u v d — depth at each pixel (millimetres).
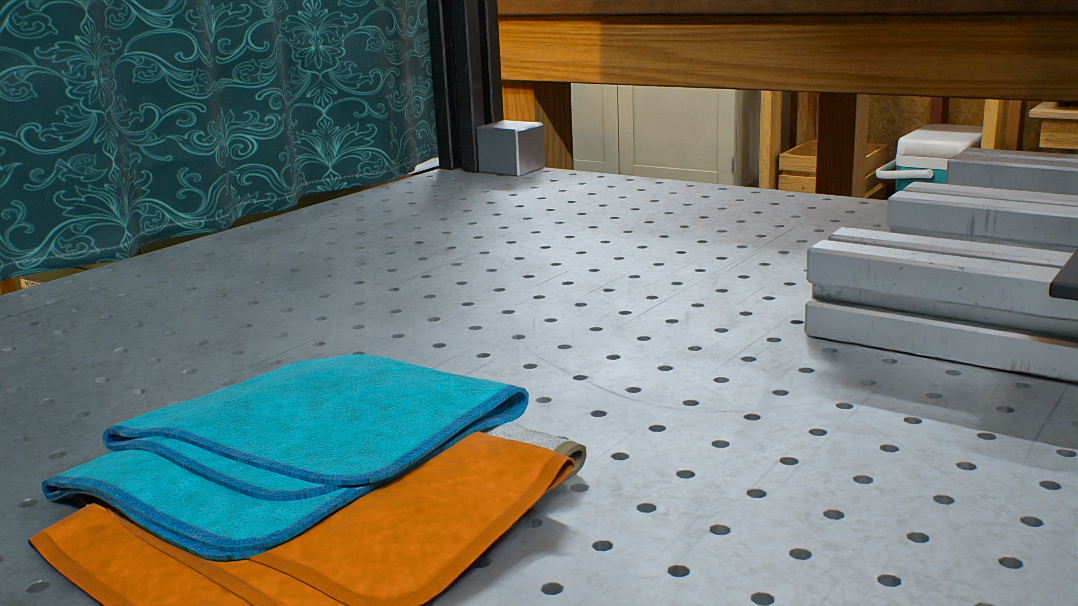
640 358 445
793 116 4061
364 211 723
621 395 410
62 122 599
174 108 657
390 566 286
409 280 566
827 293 455
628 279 550
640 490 338
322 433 344
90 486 326
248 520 303
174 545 305
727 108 3583
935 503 322
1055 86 779
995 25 790
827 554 298
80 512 327
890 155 3891
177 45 648
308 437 342
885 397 397
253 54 702
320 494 311
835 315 448
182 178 671
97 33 606
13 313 543
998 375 411
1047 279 395
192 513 310
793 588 284
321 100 772
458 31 799
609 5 961
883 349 442
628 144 3848
